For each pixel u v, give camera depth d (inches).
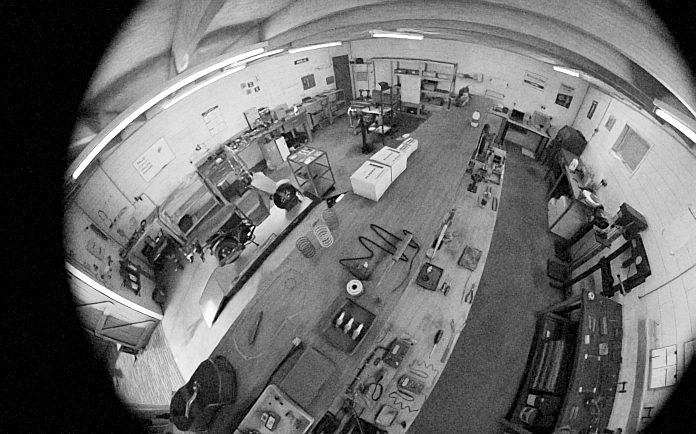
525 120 153.33
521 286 80.24
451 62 151.54
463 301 46.79
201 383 9.58
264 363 15.46
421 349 39.11
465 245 58.46
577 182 83.11
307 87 166.88
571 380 26.12
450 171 38.26
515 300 75.94
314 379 14.29
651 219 30.82
